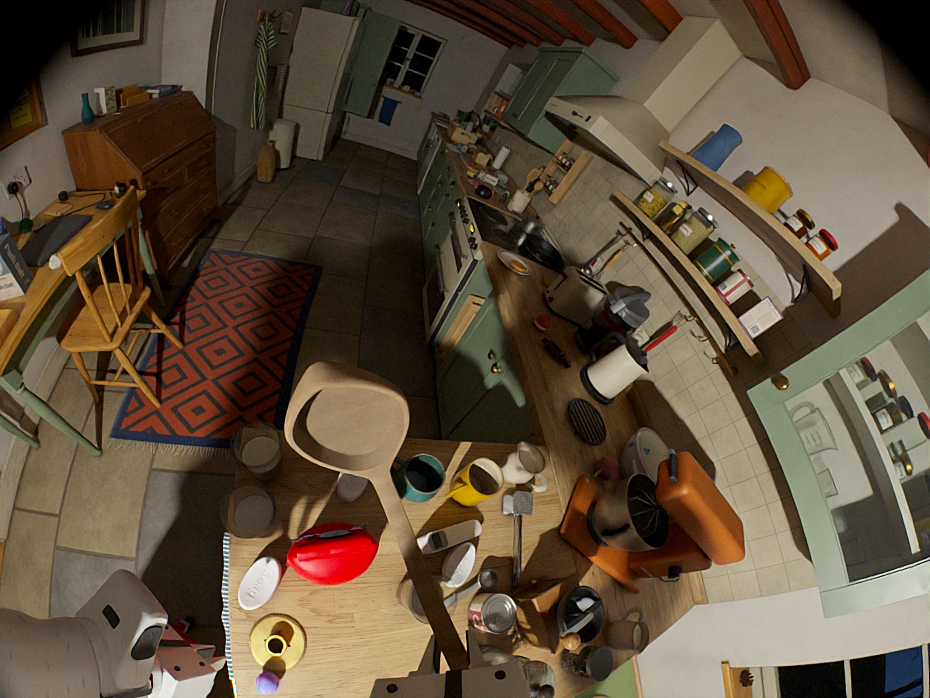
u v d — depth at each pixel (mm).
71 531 584
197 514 954
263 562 367
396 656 414
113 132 418
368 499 524
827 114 308
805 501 423
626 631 563
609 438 984
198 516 953
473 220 1419
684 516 500
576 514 704
